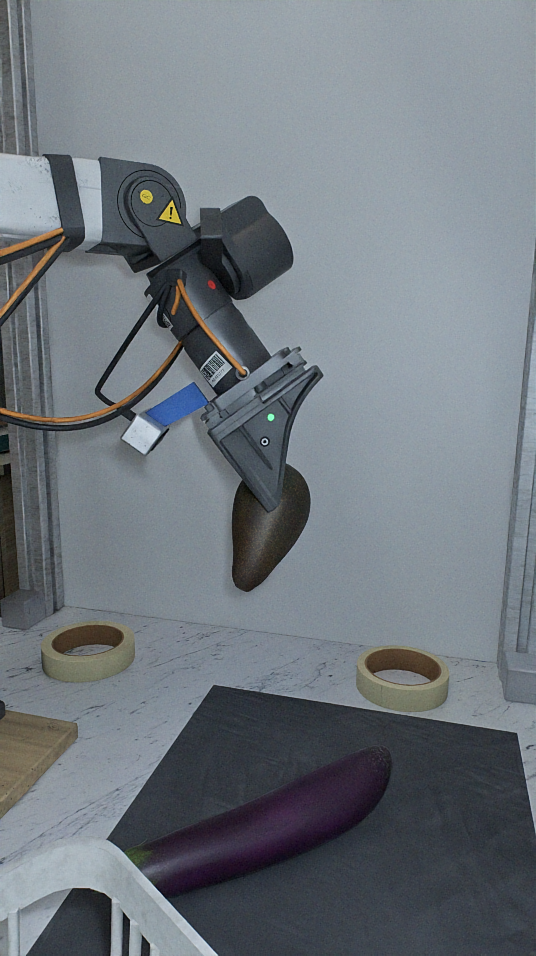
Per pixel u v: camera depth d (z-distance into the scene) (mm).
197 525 779
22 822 468
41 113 731
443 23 607
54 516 818
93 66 704
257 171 679
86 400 787
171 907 270
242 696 638
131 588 822
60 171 437
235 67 665
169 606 812
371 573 732
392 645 700
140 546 806
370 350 684
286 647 745
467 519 691
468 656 720
